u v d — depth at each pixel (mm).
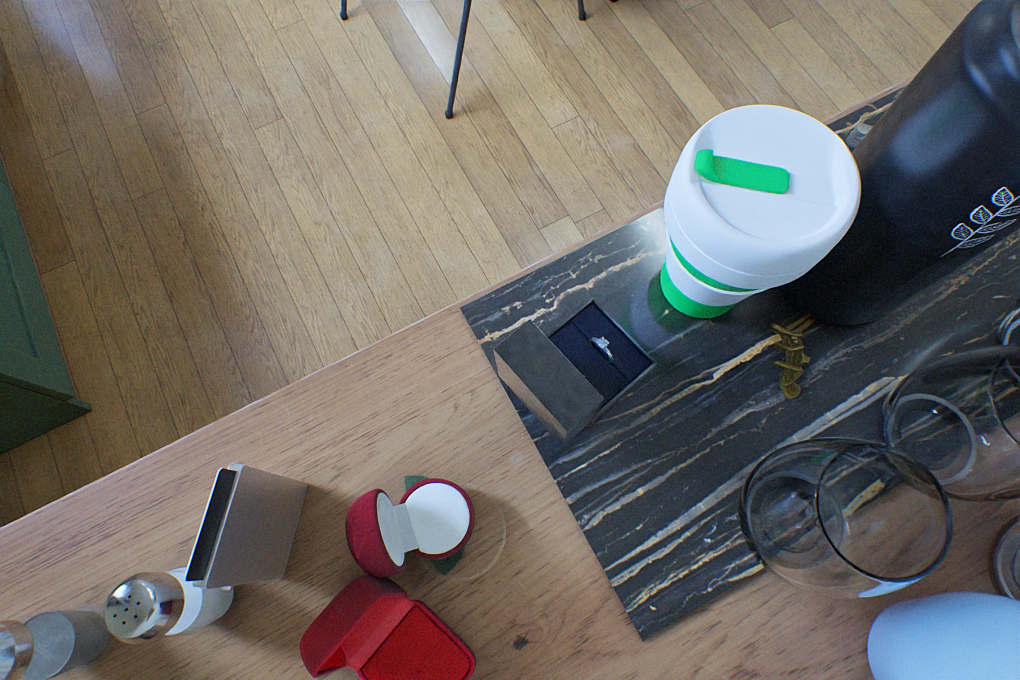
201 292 1365
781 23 1581
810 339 420
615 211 1414
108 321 1346
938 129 267
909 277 344
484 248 1389
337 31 1594
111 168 1472
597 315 406
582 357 397
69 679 364
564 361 334
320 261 1385
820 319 420
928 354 415
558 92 1522
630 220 455
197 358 1316
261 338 1328
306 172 1460
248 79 1550
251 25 1605
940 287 430
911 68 1529
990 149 252
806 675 358
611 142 1474
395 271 1374
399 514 366
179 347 1324
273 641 368
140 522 392
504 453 402
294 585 378
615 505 387
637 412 405
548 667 362
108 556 385
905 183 295
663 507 386
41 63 1576
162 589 304
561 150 1469
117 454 1253
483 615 371
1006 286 430
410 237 1400
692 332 422
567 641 366
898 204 305
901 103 293
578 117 1498
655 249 443
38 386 1120
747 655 362
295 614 373
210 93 1538
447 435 406
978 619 288
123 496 397
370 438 406
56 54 1584
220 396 1288
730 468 393
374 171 1458
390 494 395
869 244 336
